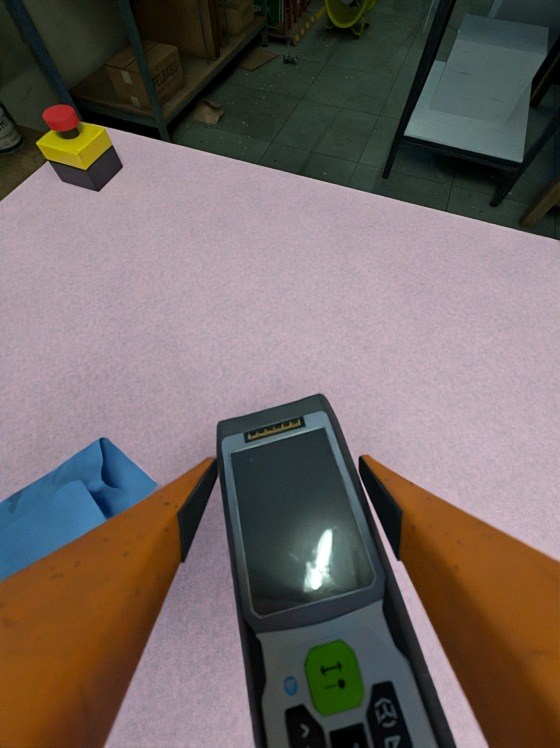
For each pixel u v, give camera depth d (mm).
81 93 1672
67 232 394
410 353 323
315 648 83
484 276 369
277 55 2218
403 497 87
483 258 382
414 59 2229
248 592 92
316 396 123
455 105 1456
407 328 336
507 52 1252
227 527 105
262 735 76
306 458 112
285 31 2257
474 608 51
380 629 83
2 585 56
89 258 375
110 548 66
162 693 207
